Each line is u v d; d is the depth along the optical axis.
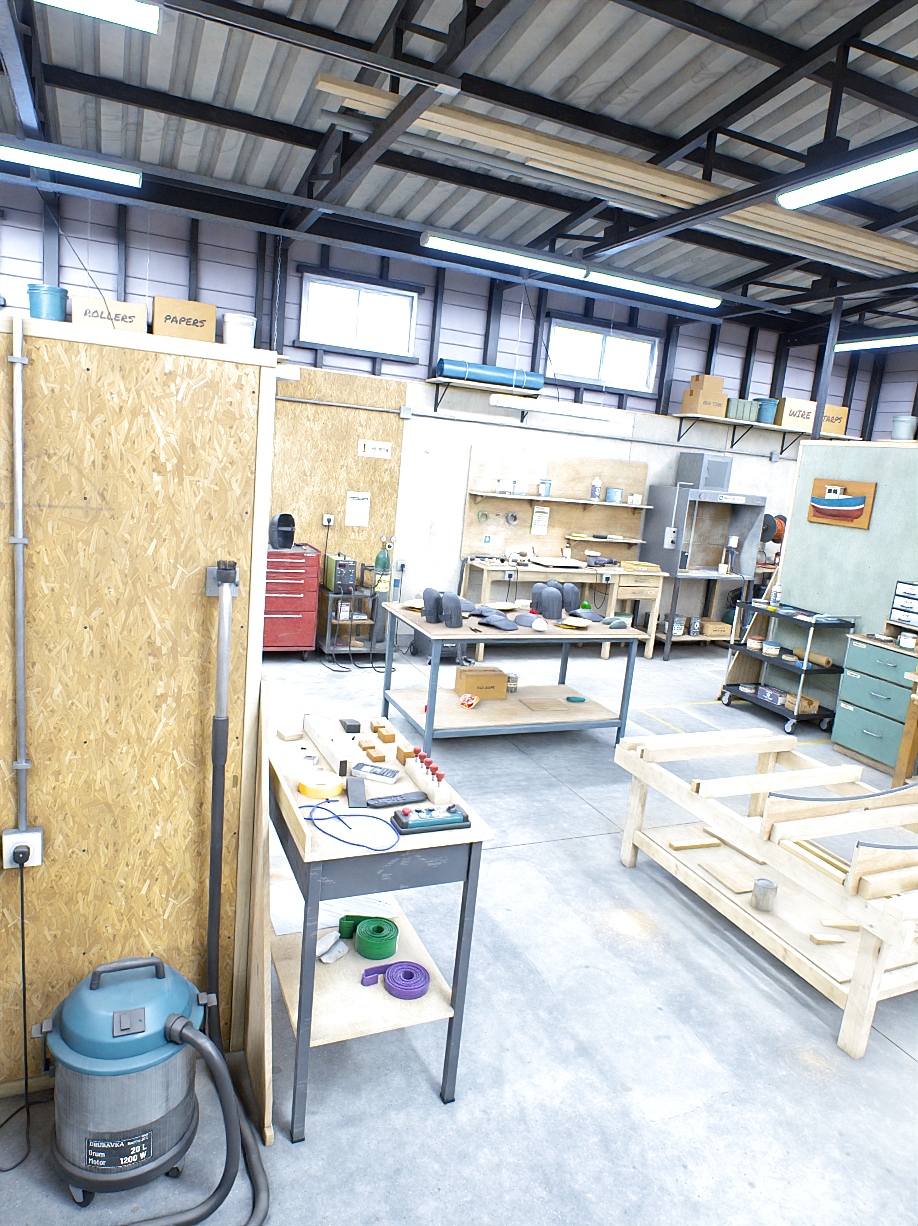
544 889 3.363
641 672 7.264
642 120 4.708
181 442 1.889
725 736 3.798
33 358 1.731
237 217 6.023
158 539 1.915
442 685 6.242
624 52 4.075
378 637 6.863
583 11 3.856
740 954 3.022
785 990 2.827
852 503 5.781
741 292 6.956
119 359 1.799
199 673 2.024
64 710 1.913
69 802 1.963
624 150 5.191
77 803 1.971
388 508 7.005
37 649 1.860
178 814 2.081
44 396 1.755
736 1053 2.487
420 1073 2.288
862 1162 2.113
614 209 5.906
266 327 6.371
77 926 2.037
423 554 7.231
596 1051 2.442
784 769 5.086
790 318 8.031
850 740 5.375
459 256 6.772
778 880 3.260
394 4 3.786
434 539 7.242
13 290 5.635
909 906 2.343
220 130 5.119
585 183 4.447
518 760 4.810
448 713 4.907
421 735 5.081
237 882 2.189
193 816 2.098
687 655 8.157
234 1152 1.789
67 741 1.931
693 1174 2.032
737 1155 2.102
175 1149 1.845
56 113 4.948
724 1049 2.501
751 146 4.941
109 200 5.160
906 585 5.257
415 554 7.200
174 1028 1.771
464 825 2.030
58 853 1.979
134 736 1.992
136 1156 1.775
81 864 2.007
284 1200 1.857
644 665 7.545
